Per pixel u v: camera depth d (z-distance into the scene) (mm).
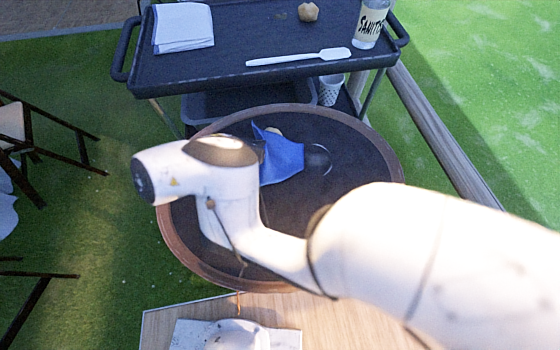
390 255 139
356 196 178
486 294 113
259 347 430
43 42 2228
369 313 474
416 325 141
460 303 119
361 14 593
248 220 308
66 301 1163
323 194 552
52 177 1490
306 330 461
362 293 161
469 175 619
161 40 663
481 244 122
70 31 2299
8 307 1155
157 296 1168
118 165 1542
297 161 593
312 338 455
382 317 470
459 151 658
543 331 103
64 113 1776
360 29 619
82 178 1499
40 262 1245
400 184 550
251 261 283
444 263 124
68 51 2153
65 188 1452
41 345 1079
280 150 585
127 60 2074
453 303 120
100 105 1810
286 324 467
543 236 122
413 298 132
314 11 709
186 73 626
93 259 1258
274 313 476
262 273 471
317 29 717
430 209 144
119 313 1135
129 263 1233
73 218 1357
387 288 142
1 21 2402
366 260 149
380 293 147
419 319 135
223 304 485
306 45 679
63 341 1085
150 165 259
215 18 755
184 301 1155
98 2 2558
